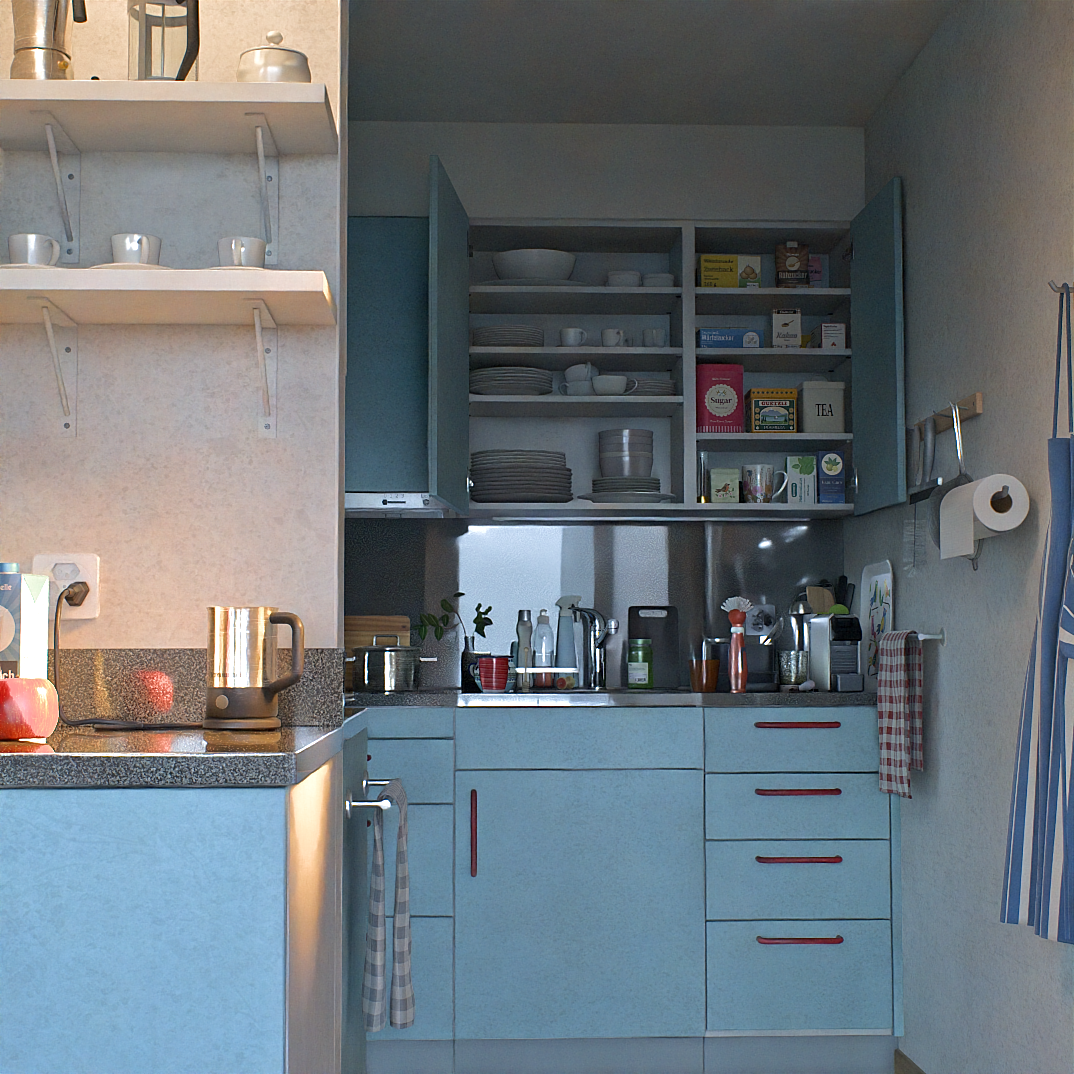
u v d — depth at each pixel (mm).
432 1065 4227
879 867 4255
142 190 2338
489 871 4215
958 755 3764
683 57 4125
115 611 2299
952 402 3814
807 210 4644
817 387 4649
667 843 4237
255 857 1675
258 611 2137
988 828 3547
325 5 2365
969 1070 3679
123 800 1673
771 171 4647
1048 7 3187
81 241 2330
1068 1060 3074
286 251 2340
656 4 3788
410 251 4591
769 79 4283
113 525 2306
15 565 2111
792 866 4246
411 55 4108
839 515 4806
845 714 4277
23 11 2198
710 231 4697
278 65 2194
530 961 4205
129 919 1666
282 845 1676
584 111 4533
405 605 4848
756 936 4231
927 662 4018
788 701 4253
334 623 2309
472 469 4689
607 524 4887
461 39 4002
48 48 2201
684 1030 4209
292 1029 1727
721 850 4242
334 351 2334
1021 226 3341
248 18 2360
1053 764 2855
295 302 2183
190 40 2159
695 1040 4258
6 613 2076
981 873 3595
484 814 4224
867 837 4258
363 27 3924
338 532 2338
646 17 3866
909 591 4182
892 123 4355
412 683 4567
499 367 4638
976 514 3213
